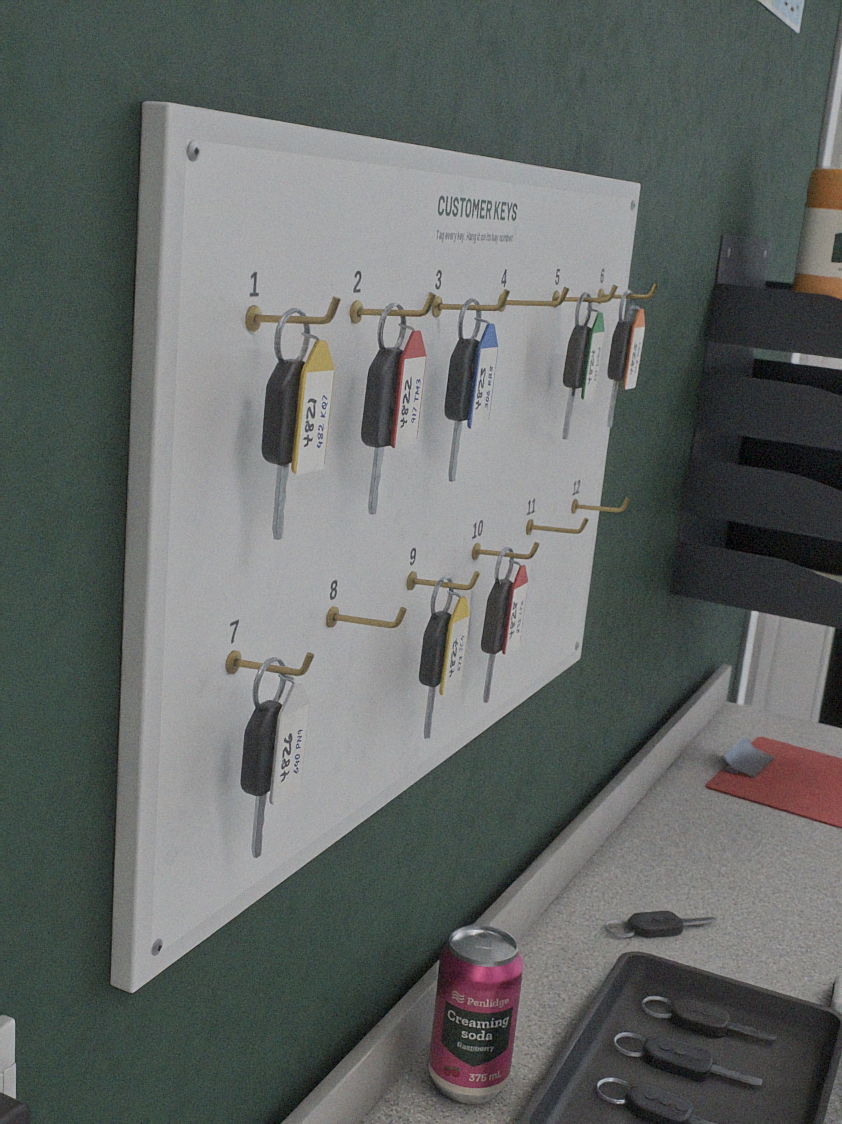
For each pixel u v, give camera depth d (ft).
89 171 1.978
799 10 5.679
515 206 3.266
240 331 2.315
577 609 4.335
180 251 2.124
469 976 3.433
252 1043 2.992
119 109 2.010
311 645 2.765
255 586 2.522
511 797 4.278
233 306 2.281
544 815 4.635
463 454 3.274
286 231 2.383
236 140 2.199
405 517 3.049
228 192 2.205
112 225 2.047
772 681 10.482
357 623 2.791
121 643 2.272
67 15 1.876
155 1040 2.618
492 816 4.149
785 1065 3.810
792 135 6.021
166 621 2.284
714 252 5.207
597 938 4.425
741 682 7.292
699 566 5.539
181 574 2.297
